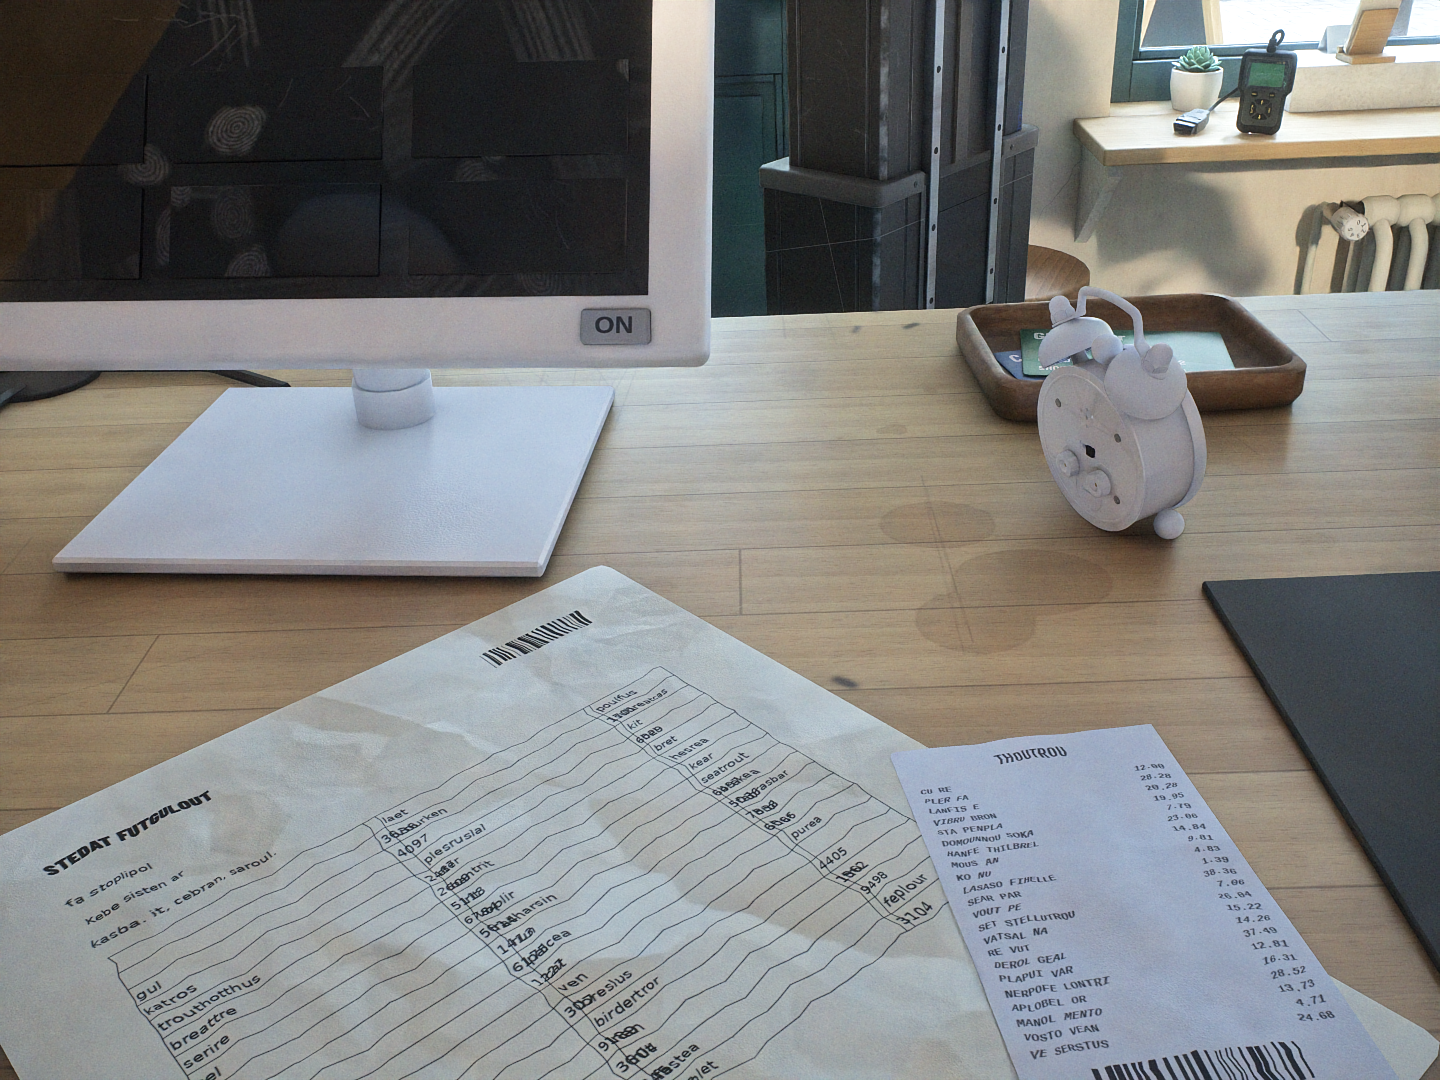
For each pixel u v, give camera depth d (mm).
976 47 1071
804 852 334
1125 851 328
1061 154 2363
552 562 465
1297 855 327
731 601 438
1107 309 616
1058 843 331
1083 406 451
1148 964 296
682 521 487
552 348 433
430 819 351
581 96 434
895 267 1067
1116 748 364
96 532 482
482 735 381
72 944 317
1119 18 2355
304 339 442
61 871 339
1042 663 401
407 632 431
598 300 432
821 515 487
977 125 1104
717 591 444
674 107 433
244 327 444
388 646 424
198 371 633
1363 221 2220
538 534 466
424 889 328
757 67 2301
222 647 428
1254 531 463
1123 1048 278
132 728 392
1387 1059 274
